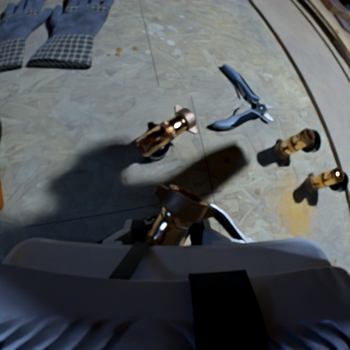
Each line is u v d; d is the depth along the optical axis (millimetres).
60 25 361
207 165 378
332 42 611
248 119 408
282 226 384
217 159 385
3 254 267
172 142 374
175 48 429
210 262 123
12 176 300
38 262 115
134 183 344
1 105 319
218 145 393
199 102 406
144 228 184
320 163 448
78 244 136
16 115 322
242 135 410
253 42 498
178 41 437
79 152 335
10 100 325
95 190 328
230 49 467
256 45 497
